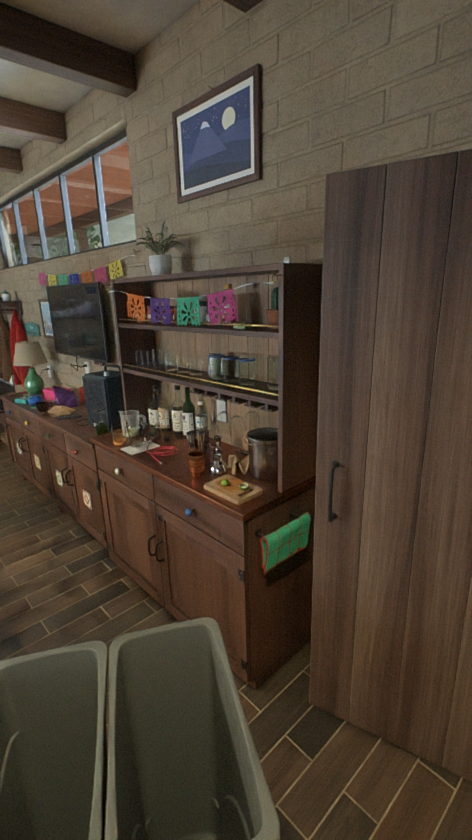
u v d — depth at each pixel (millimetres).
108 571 2718
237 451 2134
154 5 1819
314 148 1552
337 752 1614
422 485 1308
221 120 1830
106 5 1810
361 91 1383
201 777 1232
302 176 1609
